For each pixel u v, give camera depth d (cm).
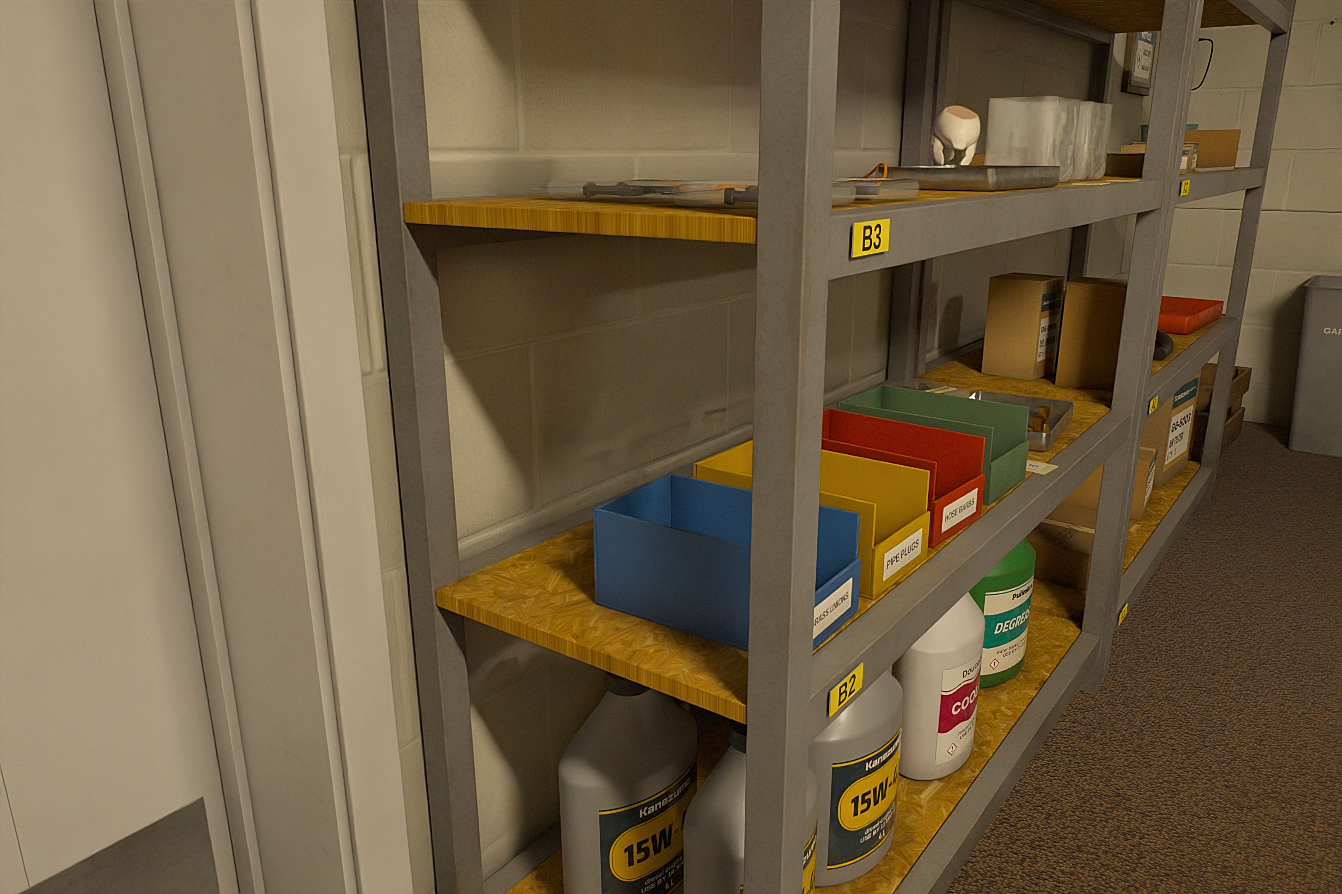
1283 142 338.3
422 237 90.8
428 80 93.6
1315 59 327.7
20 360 88.0
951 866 123.3
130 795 103.4
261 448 91.3
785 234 66.1
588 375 119.8
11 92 83.9
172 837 108.0
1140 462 231.0
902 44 173.1
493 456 109.3
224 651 104.9
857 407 131.0
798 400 68.7
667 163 125.2
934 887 118.7
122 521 97.8
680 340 134.2
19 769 94.0
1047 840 143.7
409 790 107.6
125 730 101.7
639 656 86.4
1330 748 165.6
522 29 101.9
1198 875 136.7
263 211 82.4
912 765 137.1
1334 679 187.1
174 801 107.6
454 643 103.2
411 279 90.6
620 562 93.0
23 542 90.8
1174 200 162.4
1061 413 162.5
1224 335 242.5
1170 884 135.0
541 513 117.5
